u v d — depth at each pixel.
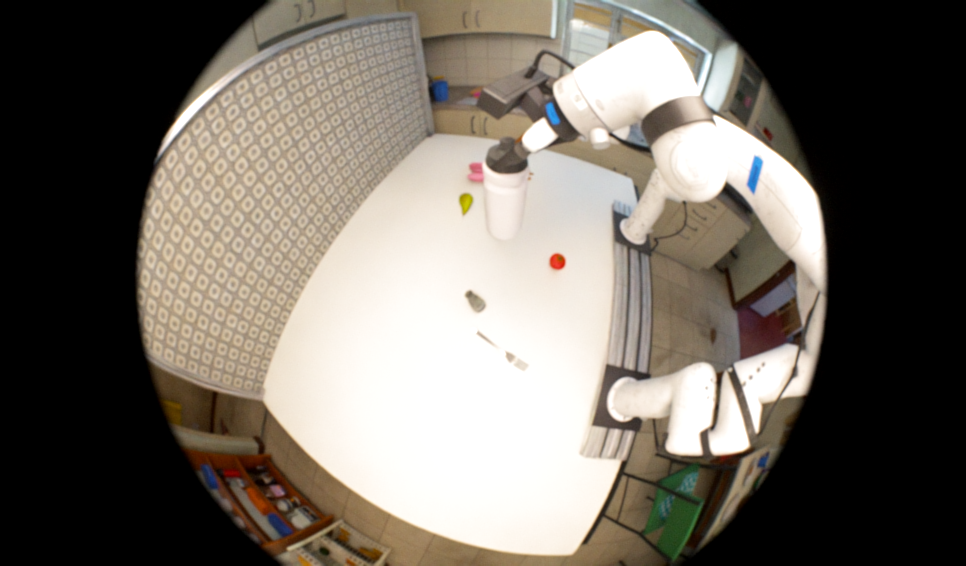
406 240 0.793
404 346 0.608
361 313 0.658
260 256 0.470
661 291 1.483
